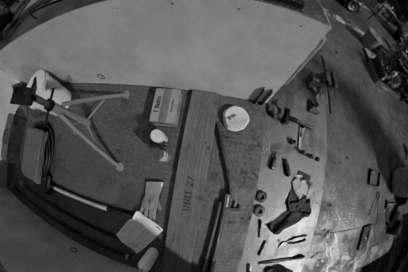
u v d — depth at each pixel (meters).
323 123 1.115
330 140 1.892
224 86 0.970
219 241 0.897
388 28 2.740
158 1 0.415
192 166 0.974
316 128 1.108
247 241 0.971
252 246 0.963
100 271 0.697
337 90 2.035
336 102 1.996
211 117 1.026
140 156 1.025
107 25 0.521
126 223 0.943
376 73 1.978
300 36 0.452
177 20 0.504
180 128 1.055
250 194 0.975
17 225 0.594
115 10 0.442
